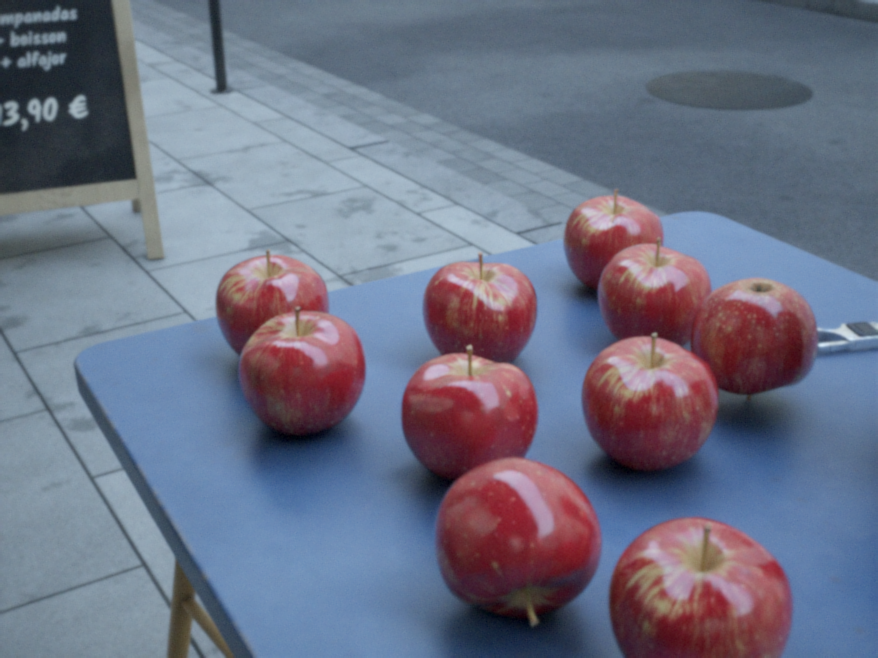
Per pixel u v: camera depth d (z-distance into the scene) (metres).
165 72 5.031
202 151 3.915
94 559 1.838
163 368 0.805
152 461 0.693
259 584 0.584
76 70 2.862
